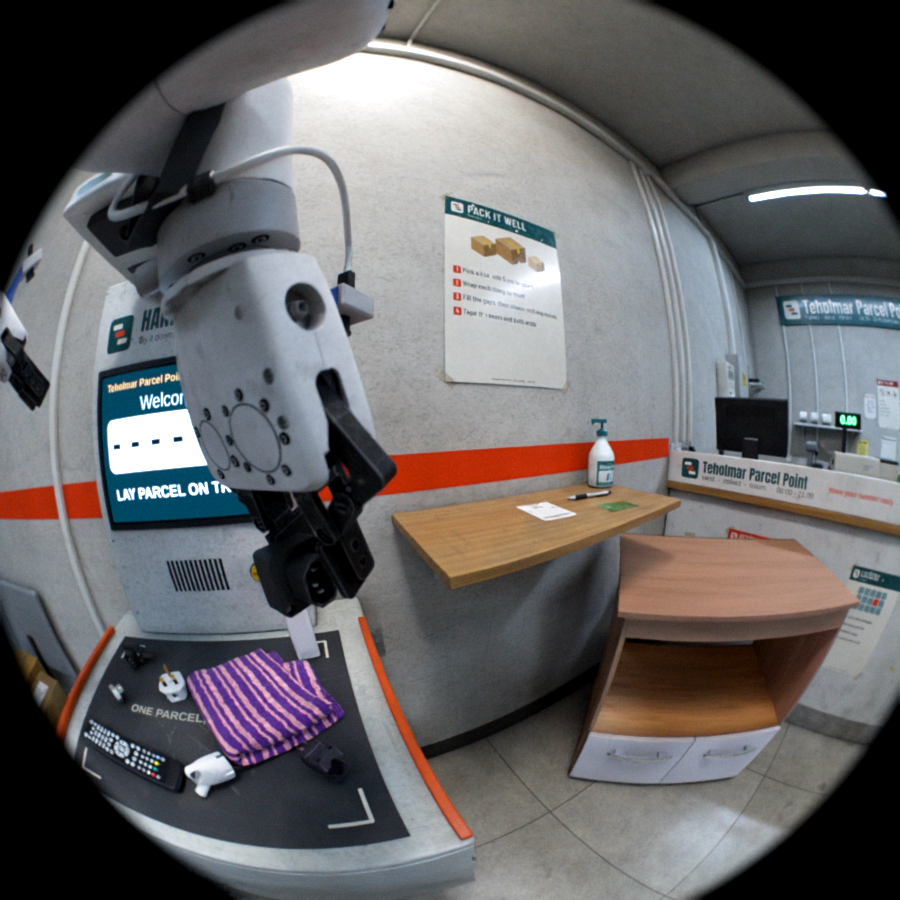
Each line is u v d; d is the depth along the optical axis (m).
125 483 0.289
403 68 0.409
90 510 0.290
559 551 0.446
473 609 0.756
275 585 0.131
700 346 1.269
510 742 0.836
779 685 0.404
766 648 0.577
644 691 0.682
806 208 0.608
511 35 0.323
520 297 0.715
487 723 0.856
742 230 1.356
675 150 0.872
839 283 0.882
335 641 0.448
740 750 0.340
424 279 0.601
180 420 0.339
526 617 0.850
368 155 0.478
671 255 1.098
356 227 0.512
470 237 0.632
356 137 0.448
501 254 0.676
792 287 1.432
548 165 0.716
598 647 1.089
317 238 0.480
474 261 0.645
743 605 0.423
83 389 0.259
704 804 0.294
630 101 0.615
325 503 0.565
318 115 0.377
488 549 0.446
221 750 0.166
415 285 0.594
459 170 0.589
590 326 0.842
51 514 0.202
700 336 1.270
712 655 0.732
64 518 0.229
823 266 0.985
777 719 0.318
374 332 0.570
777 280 1.547
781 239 1.154
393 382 0.602
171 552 0.346
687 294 1.187
